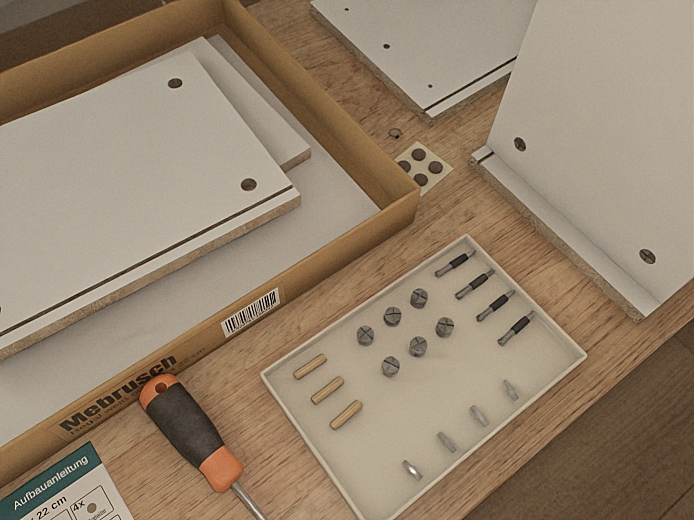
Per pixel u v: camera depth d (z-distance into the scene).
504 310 0.529
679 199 0.449
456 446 0.470
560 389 0.498
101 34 0.615
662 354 1.009
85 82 0.644
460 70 0.657
